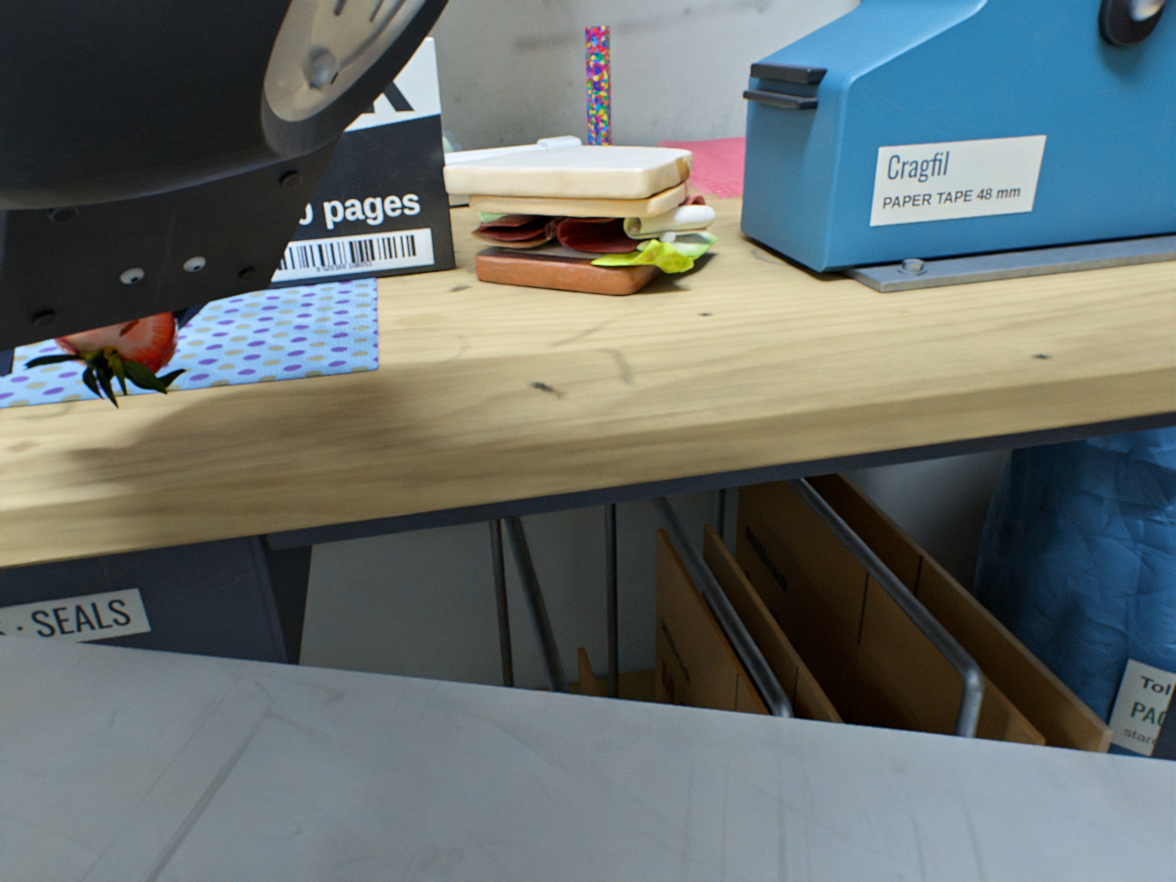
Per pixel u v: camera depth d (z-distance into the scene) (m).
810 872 0.122
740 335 0.406
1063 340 0.389
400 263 0.509
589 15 0.903
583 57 0.919
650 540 1.202
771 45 0.957
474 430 0.320
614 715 0.150
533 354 0.390
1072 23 0.450
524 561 0.727
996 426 0.356
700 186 0.743
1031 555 0.889
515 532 0.769
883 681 0.803
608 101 0.658
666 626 1.000
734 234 0.588
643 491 0.397
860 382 0.352
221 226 0.246
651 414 0.329
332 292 0.484
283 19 0.069
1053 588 0.869
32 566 0.348
